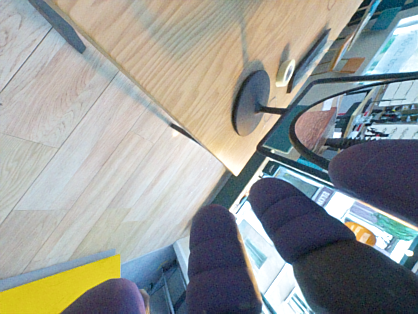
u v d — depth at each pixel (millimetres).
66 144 541
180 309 2008
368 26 2298
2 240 549
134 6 78
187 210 1721
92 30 72
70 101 488
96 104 545
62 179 591
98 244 932
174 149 995
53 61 418
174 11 93
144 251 1456
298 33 236
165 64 106
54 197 603
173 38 101
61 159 553
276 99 320
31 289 625
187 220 1897
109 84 542
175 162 1077
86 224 787
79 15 66
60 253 762
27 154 478
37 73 408
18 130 437
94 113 554
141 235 1257
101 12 71
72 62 446
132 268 1456
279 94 321
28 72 396
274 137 750
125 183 838
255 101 218
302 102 2393
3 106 395
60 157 548
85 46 434
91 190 707
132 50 87
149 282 2071
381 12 2108
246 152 364
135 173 853
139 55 91
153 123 767
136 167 836
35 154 493
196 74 131
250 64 183
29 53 382
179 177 1223
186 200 1558
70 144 550
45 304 614
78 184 647
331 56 2473
